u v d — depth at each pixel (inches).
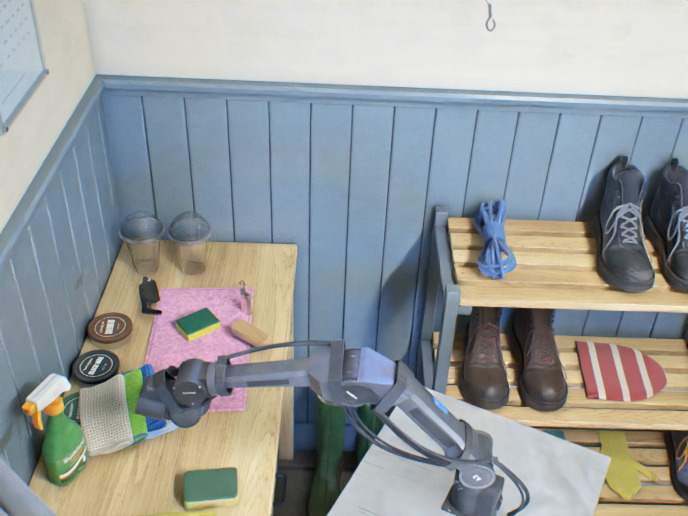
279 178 79.04
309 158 77.83
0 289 52.88
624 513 89.52
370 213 81.55
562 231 79.29
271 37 70.88
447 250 77.22
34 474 59.47
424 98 73.44
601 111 74.81
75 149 66.92
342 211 81.38
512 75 73.16
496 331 82.33
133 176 78.78
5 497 38.79
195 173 78.64
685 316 89.99
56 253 63.25
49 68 61.15
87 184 70.44
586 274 73.97
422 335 89.05
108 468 60.21
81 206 69.00
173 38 70.87
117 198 80.17
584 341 89.17
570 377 84.64
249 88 72.73
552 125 75.86
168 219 81.79
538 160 78.07
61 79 63.84
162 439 62.60
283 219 81.90
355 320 89.97
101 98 73.68
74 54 66.73
